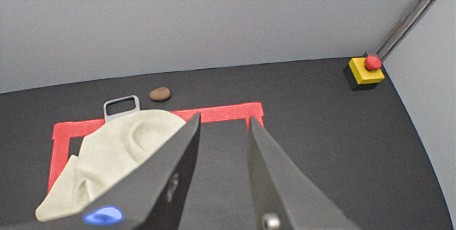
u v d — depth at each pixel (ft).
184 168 0.260
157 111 1.705
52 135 1.613
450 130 1.480
